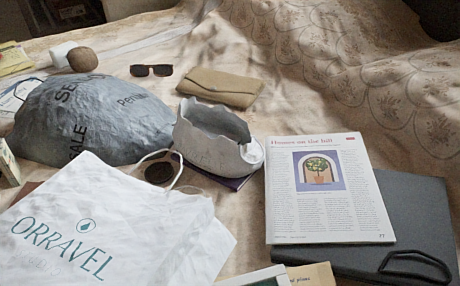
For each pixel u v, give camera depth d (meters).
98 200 0.613
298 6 1.167
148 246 0.522
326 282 0.578
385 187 0.721
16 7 3.004
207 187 0.791
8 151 0.799
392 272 0.580
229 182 0.785
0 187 0.806
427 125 0.779
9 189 0.801
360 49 1.100
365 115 0.935
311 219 0.670
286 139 0.849
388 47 1.127
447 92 0.776
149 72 1.135
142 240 0.529
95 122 0.827
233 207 0.748
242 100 0.993
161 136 0.881
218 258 0.608
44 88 0.892
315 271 0.593
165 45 1.306
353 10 1.154
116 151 0.831
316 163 0.779
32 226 0.554
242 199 0.763
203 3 1.437
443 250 0.606
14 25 2.728
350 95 0.969
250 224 0.715
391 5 1.212
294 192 0.724
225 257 0.618
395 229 0.646
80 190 0.631
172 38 1.342
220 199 0.765
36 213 0.575
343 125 0.938
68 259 0.496
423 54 0.921
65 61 1.199
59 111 0.823
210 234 0.611
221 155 0.762
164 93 1.072
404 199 0.694
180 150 0.820
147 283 0.466
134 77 1.146
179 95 1.063
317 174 0.754
